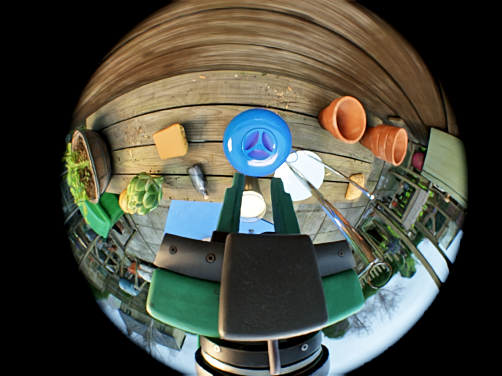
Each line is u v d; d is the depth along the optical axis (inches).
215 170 12.85
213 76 8.39
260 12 2.43
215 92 9.24
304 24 3.10
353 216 69.72
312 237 71.04
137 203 7.01
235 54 7.75
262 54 7.85
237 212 3.46
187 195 13.66
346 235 6.39
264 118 6.97
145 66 5.04
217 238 2.59
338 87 11.50
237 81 9.05
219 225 3.00
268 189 14.80
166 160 11.31
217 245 2.13
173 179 12.45
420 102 3.62
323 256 2.19
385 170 56.52
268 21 3.27
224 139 7.57
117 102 5.92
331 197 16.96
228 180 13.59
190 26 2.60
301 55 7.23
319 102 10.80
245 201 9.57
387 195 68.99
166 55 5.09
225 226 3.00
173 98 8.52
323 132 12.44
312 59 7.46
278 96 10.24
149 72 6.47
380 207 70.85
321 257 2.17
